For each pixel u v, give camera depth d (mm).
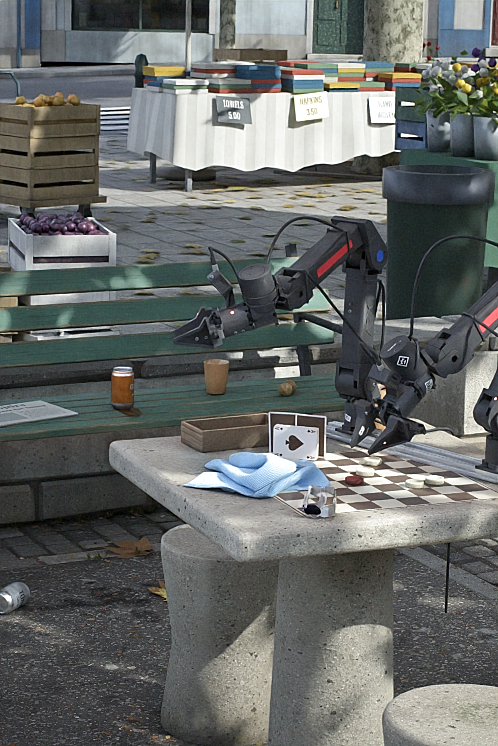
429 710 3351
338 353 6362
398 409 3546
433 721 3302
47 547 5761
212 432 3880
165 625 5080
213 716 4291
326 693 3756
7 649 4875
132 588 5378
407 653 4911
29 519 5977
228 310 3679
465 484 3682
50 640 4947
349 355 3937
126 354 5823
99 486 6066
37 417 5395
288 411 5617
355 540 3416
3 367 5651
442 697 3413
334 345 6357
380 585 3755
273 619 4300
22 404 5549
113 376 5528
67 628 5040
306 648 3754
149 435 6113
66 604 5230
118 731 4366
